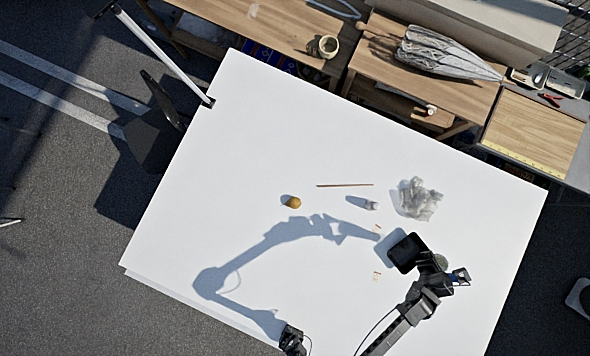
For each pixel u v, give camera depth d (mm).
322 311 1237
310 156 1294
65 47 2152
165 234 1263
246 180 1284
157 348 1971
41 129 2098
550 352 1979
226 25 1331
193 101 2120
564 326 1994
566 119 1345
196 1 1341
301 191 1281
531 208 1278
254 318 1234
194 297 1240
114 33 2162
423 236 1266
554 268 2027
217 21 1333
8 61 2141
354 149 1298
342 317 1235
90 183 2066
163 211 1271
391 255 1254
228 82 1322
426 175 1289
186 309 1994
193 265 1252
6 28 2162
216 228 1266
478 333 1232
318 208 1275
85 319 1986
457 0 1055
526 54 1099
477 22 1054
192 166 1289
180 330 1982
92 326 1982
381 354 738
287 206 1275
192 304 1241
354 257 1257
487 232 1269
